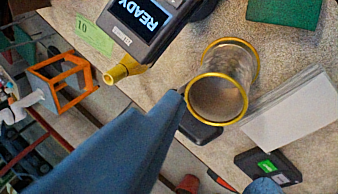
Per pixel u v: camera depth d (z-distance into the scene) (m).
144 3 0.178
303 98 0.233
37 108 2.162
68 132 2.239
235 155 0.428
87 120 2.483
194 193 2.038
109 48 0.419
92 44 0.435
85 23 0.406
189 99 0.243
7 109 1.285
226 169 0.479
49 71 2.468
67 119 2.325
